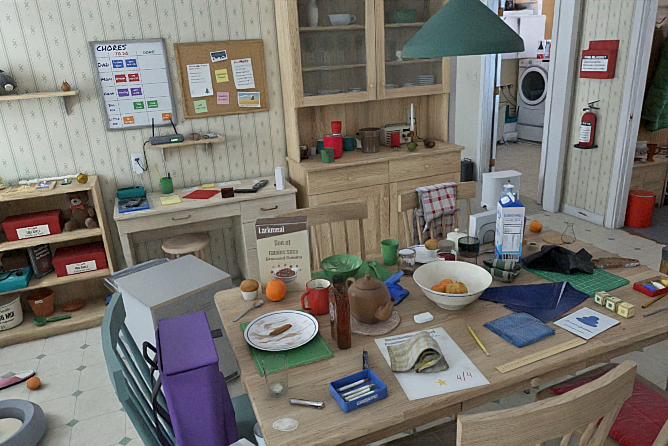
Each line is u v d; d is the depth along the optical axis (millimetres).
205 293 2267
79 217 2975
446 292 1580
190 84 3122
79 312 3114
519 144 7657
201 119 3218
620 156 3953
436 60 3448
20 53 2758
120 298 1443
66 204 3065
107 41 2882
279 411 1184
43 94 2703
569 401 920
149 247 3341
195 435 1305
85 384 2542
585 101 4187
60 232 2919
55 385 2548
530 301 1600
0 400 2458
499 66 5336
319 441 1088
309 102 3171
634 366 1006
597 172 4197
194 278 2334
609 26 3862
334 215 2172
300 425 1136
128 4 2878
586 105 4185
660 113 4500
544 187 4661
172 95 3098
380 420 1138
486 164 5664
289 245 1711
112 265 3013
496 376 1262
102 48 2889
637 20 3631
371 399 1187
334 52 3400
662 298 1583
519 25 7550
